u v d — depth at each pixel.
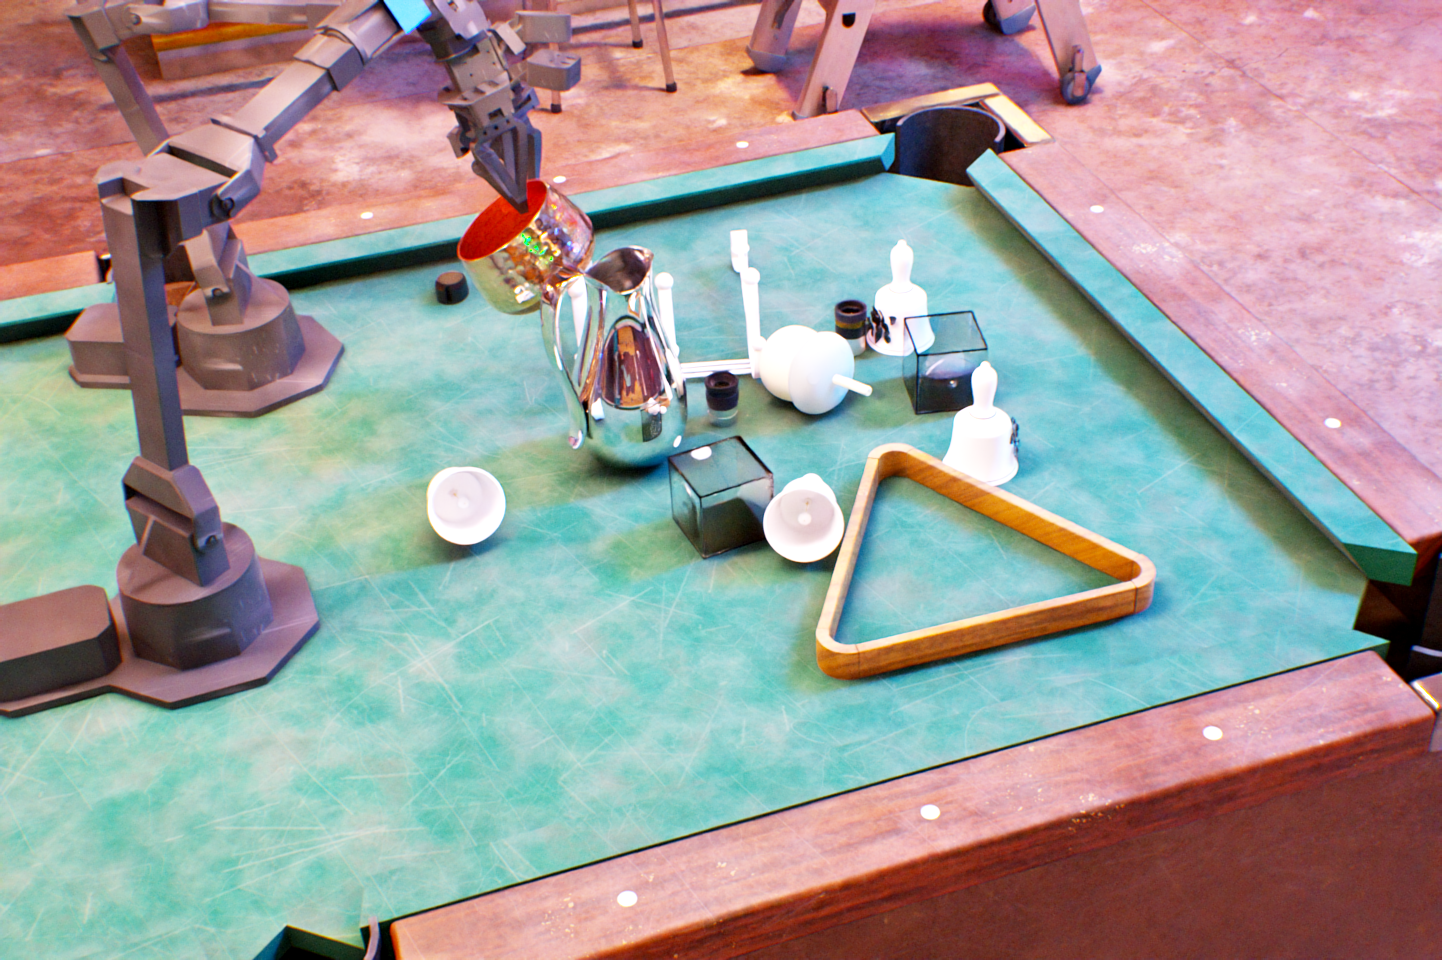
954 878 1.429
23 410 2.047
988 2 4.635
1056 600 1.655
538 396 2.024
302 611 1.729
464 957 1.350
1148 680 1.555
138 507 1.651
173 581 1.657
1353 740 1.492
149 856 1.502
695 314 2.149
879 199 2.356
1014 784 1.463
